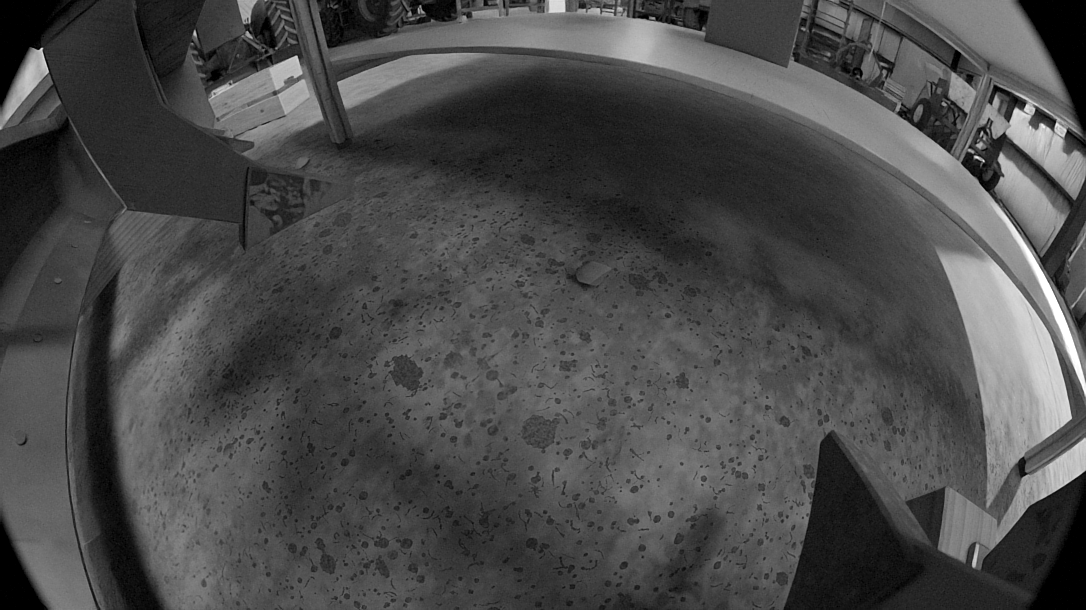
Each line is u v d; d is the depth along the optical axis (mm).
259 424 292
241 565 192
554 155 618
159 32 135
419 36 604
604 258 436
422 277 421
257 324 378
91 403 257
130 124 83
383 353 352
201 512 215
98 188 370
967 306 378
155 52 190
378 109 903
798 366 329
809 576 78
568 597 209
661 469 273
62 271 202
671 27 844
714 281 411
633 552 230
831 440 124
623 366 339
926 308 377
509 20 750
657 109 826
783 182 597
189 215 158
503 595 210
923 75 2557
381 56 477
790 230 487
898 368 311
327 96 592
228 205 184
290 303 400
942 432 237
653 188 545
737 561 213
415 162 624
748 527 231
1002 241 161
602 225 479
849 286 408
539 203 514
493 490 267
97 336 359
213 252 493
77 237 283
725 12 519
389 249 457
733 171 606
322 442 286
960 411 246
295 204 233
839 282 413
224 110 939
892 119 481
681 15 4062
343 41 4806
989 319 349
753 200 539
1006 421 194
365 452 283
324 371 336
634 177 567
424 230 480
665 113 807
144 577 129
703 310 382
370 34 3398
